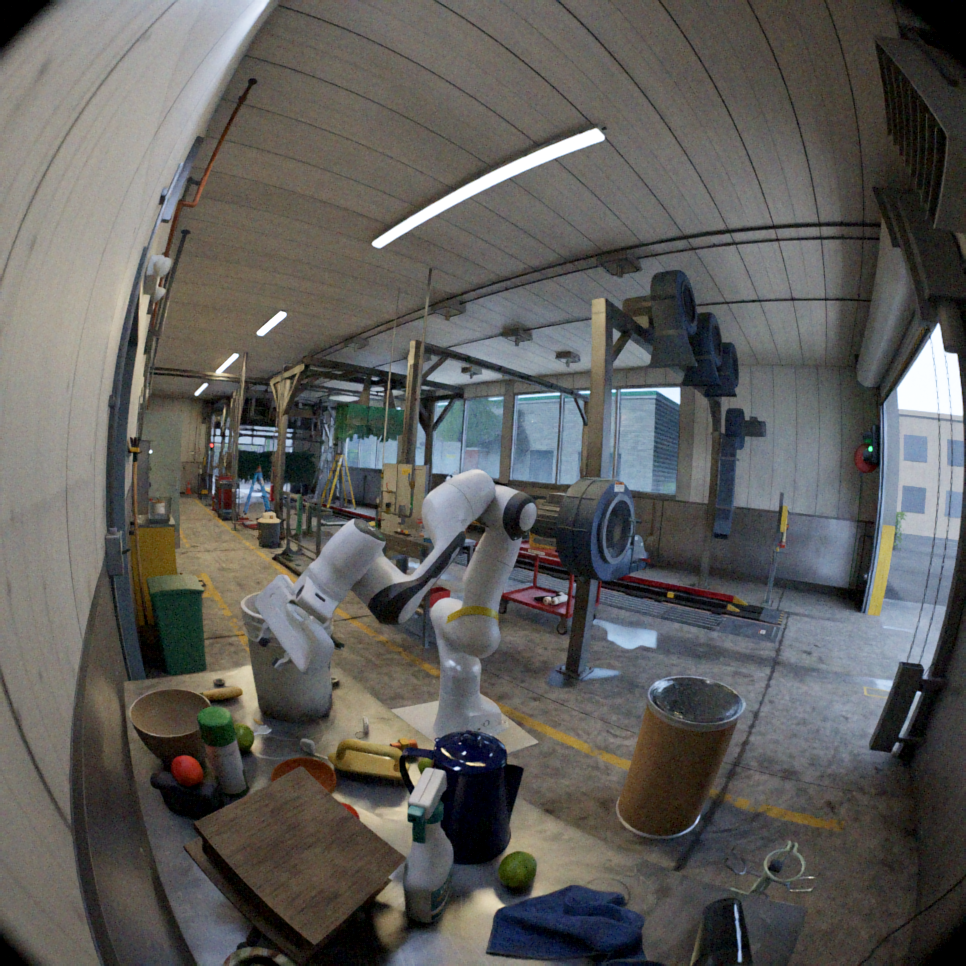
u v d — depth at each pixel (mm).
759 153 1567
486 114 1786
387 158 2233
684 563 6817
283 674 809
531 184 2516
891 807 872
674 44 972
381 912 362
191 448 13699
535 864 448
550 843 530
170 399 12843
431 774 400
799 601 4683
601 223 2933
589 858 487
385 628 3741
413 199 2787
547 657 3332
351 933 312
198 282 3952
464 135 1999
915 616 3339
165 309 2813
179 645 2238
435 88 1557
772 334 4463
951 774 586
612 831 1365
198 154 1773
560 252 3557
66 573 376
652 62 1147
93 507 679
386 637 3533
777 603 4674
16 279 126
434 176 2473
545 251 3573
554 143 1970
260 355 7791
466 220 3111
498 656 3322
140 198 514
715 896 345
